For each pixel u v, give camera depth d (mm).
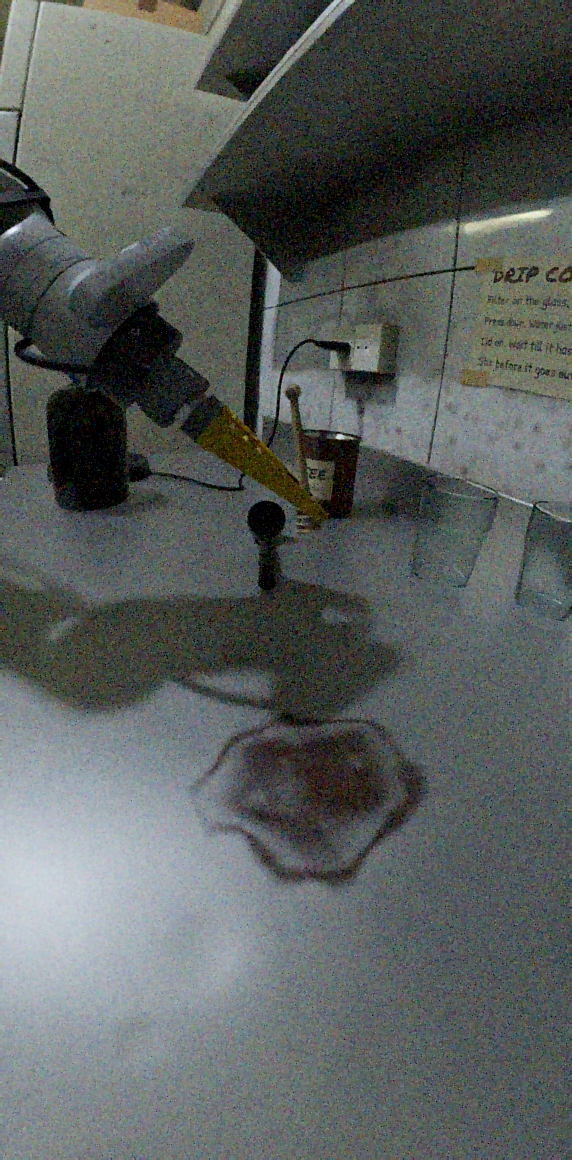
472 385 437
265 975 95
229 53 412
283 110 326
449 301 438
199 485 623
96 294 154
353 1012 84
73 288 151
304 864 136
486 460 440
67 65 422
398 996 88
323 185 524
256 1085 61
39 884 110
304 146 407
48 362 173
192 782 169
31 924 95
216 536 440
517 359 376
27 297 182
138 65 479
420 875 132
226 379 895
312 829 152
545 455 372
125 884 119
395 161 421
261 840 145
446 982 91
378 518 541
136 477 631
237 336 864
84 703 203
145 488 590
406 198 449
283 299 791
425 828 153
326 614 314
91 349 199
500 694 236
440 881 129
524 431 389
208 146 633
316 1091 60
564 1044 64
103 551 382
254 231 651
